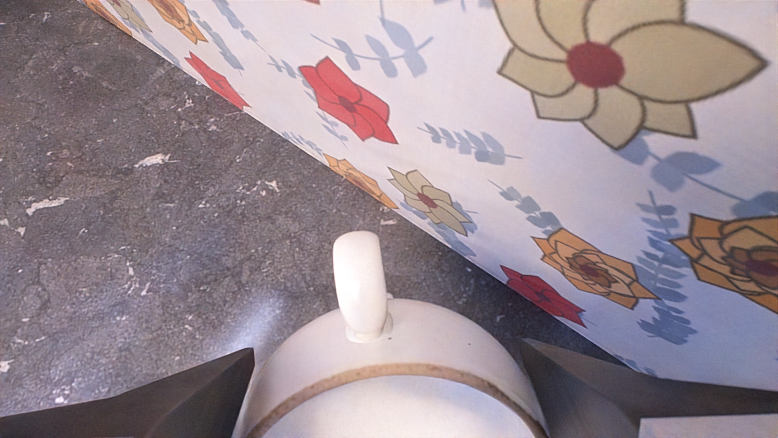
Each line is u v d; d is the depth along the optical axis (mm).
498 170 171
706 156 104
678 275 153
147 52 365
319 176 321
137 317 291
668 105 99
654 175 120
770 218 107
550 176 152
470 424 162
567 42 102
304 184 319
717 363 191
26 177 329
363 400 163
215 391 102
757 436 67
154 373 279
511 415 151
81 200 321
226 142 333
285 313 288
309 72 206
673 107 99
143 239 309
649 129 108
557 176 149
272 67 230
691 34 83
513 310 284
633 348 240
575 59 105
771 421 70
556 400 107
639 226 144
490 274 292
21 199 323
